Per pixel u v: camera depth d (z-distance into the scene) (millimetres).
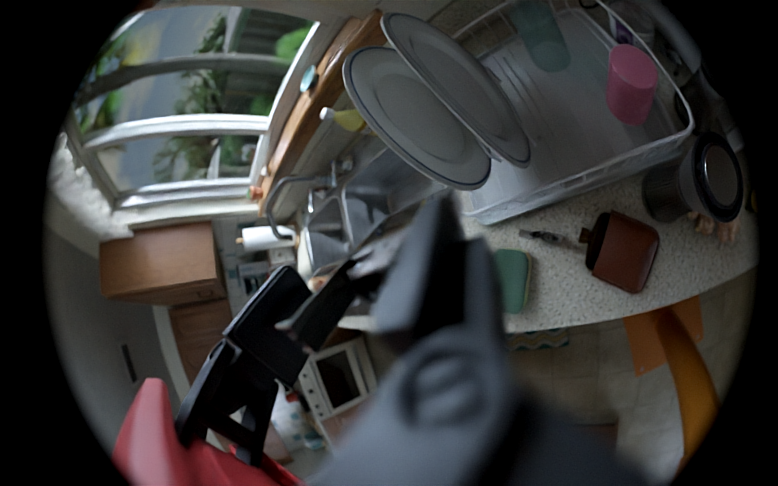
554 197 296
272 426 1690
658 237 166
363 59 215
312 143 654
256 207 988
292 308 64
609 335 791
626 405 614
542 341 1096
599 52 163
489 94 275
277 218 1149
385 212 843
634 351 650
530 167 317
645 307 190
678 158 121
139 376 656
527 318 351
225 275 2107
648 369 554
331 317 74
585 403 839
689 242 126
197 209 769
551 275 316
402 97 256
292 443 1936
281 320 60
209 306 1679
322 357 2057
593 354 853
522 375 1191
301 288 79
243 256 1776
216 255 1227
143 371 750
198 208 773
